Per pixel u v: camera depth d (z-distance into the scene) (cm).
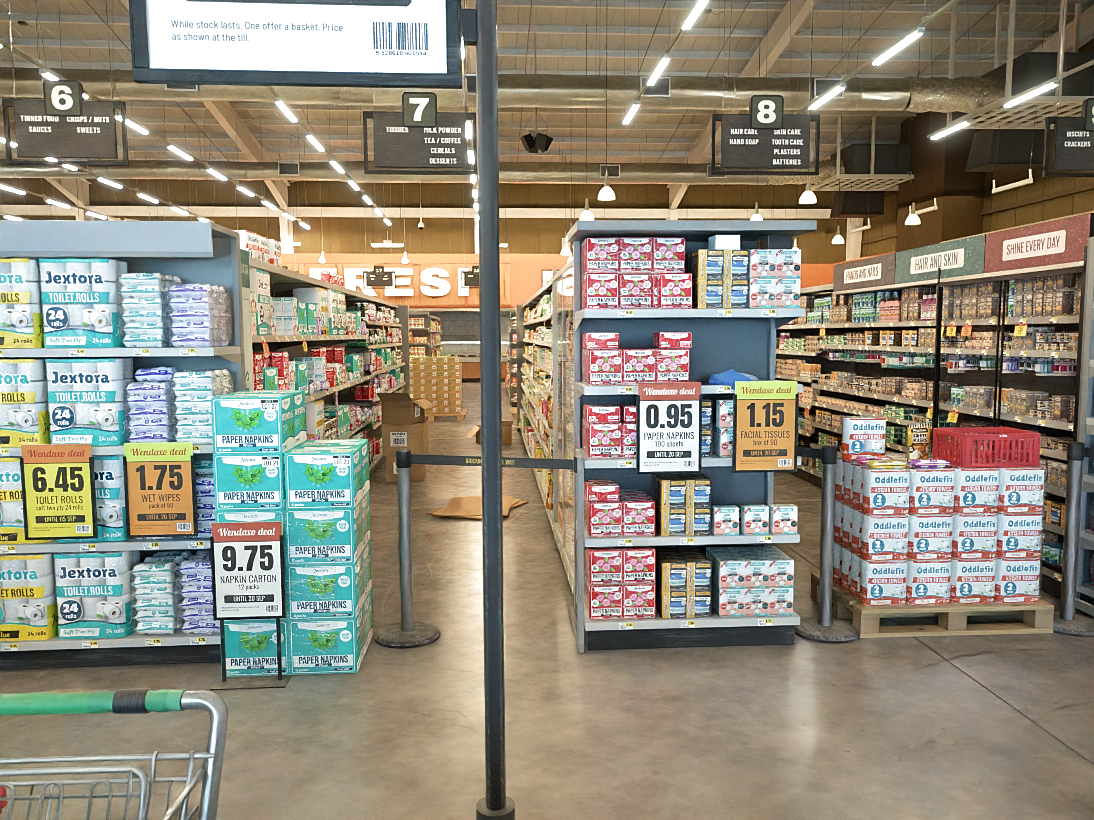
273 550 367.2
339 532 374.5
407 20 81.2
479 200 82.8
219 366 426.0
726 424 402.4
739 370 443.7
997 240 532.1
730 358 442.7
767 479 446.4
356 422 831.9
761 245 404.5
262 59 80.6
